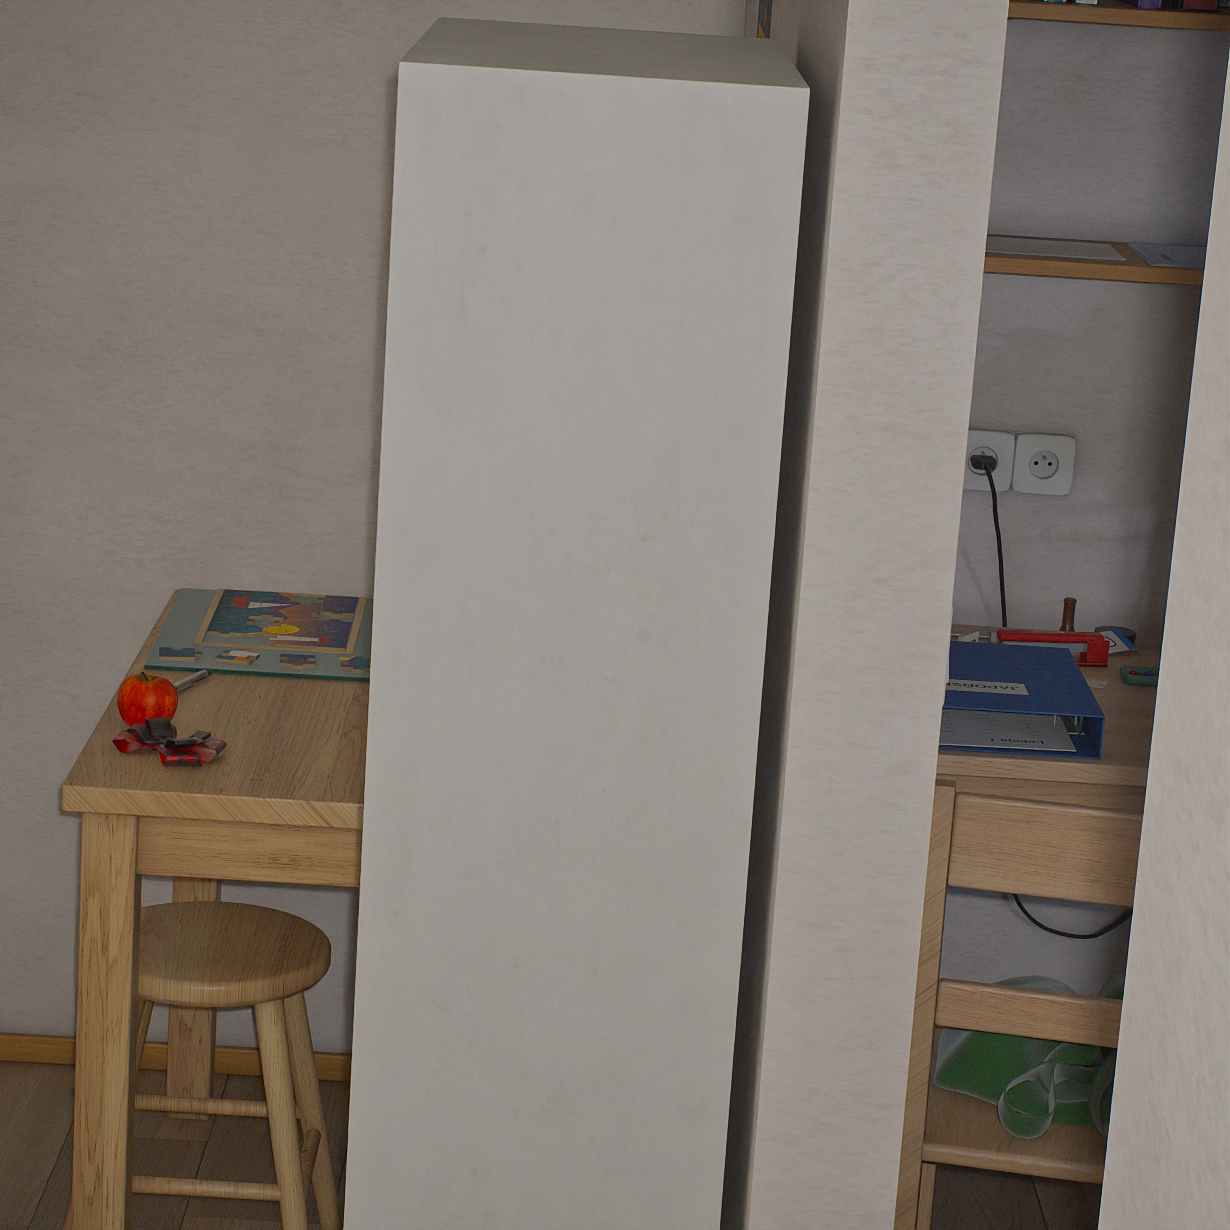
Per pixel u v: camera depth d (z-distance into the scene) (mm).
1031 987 3515
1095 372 4322
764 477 2534
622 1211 2692
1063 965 4535
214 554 4389
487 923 2628
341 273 4292
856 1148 2612
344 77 4227
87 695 4440
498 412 2521
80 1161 3557
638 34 2928
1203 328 923
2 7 4206
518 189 2477
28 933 4528
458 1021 2650
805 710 2519
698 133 2466
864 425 2462
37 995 4552
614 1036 2653
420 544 2548
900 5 2382
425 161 2472
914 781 2534
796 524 2590
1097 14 3962
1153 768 957
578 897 2622
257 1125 4401
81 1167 3559
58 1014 4559
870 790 2536
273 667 3920
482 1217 2694
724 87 2457
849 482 2473
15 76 4228
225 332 4312
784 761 2554
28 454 4355
